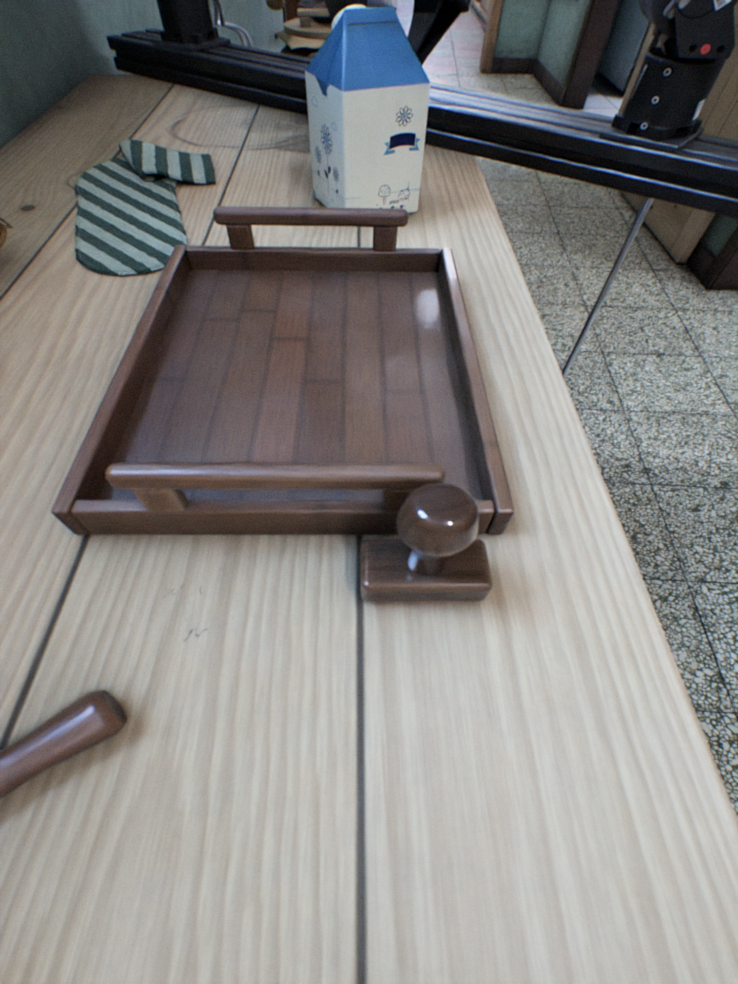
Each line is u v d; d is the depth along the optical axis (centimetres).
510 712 18.9
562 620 21.2
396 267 37.3
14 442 27.0
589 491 25.6
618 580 22.5
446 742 18.2
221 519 22.2
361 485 19.7
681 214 195.0
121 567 22.4
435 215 45.2
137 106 63.1
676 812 17.0
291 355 31.1
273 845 16.2
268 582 22.1
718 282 184.7
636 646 20.6
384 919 15.1
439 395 29.0
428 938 14.9
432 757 17.9
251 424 27.3
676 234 198.0
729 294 186.2
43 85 61.2
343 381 29.6
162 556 22.8
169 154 50.0
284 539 23.5
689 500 125.2
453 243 42.0
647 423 142.3
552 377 31.3
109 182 47.5
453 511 16.1
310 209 33.8
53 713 18.6
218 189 47.9
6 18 54.7
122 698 19.0
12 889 15.4
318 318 33.6
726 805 17.2
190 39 65.2
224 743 18.1
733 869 16.1
